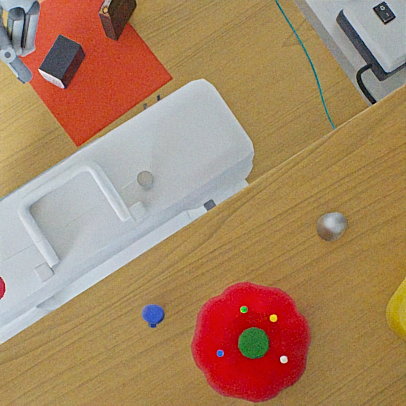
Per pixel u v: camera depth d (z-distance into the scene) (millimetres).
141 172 717
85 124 1016
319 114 1022
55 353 452
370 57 1022
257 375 409
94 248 723
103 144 737
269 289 432
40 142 1013
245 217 466
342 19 1031
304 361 425
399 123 475
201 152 735
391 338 455
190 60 1032
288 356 413
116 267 913
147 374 451
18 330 817
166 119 739
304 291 459
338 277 461
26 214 713
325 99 1025
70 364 451
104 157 733
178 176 731
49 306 840
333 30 1061
